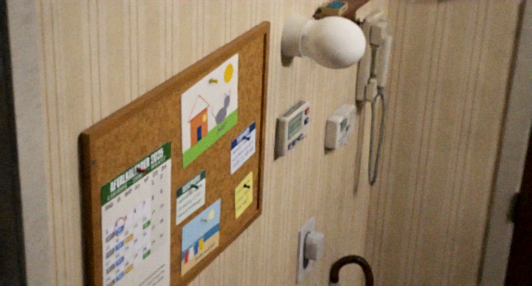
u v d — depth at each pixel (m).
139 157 1.668
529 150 2.688
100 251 1.624
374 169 2.925
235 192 2.050
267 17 2.026
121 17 1.541
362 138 2.780
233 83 1.925
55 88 1.430
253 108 2.040
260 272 2.314
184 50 1.745
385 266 3.035
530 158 2.695
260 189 2.156
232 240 2.082
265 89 2.057
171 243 1.846
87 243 1.592
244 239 2.183
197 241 1.943
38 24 1.361
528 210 2.755
